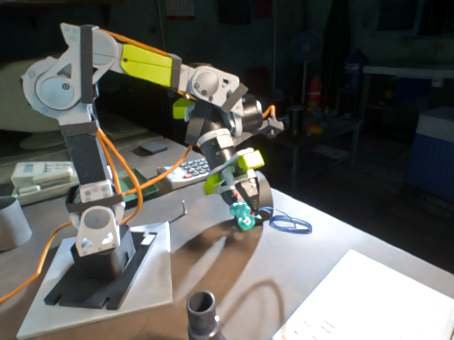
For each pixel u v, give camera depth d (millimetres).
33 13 1198
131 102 2371
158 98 2519
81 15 2285
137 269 489
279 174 2164
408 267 492
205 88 414
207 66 415
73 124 371
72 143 382
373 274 467
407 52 3165
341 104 3985
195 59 3087
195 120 455
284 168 2258
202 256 539
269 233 594
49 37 2194
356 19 3478
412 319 391
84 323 413
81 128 376
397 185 2205
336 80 3892
